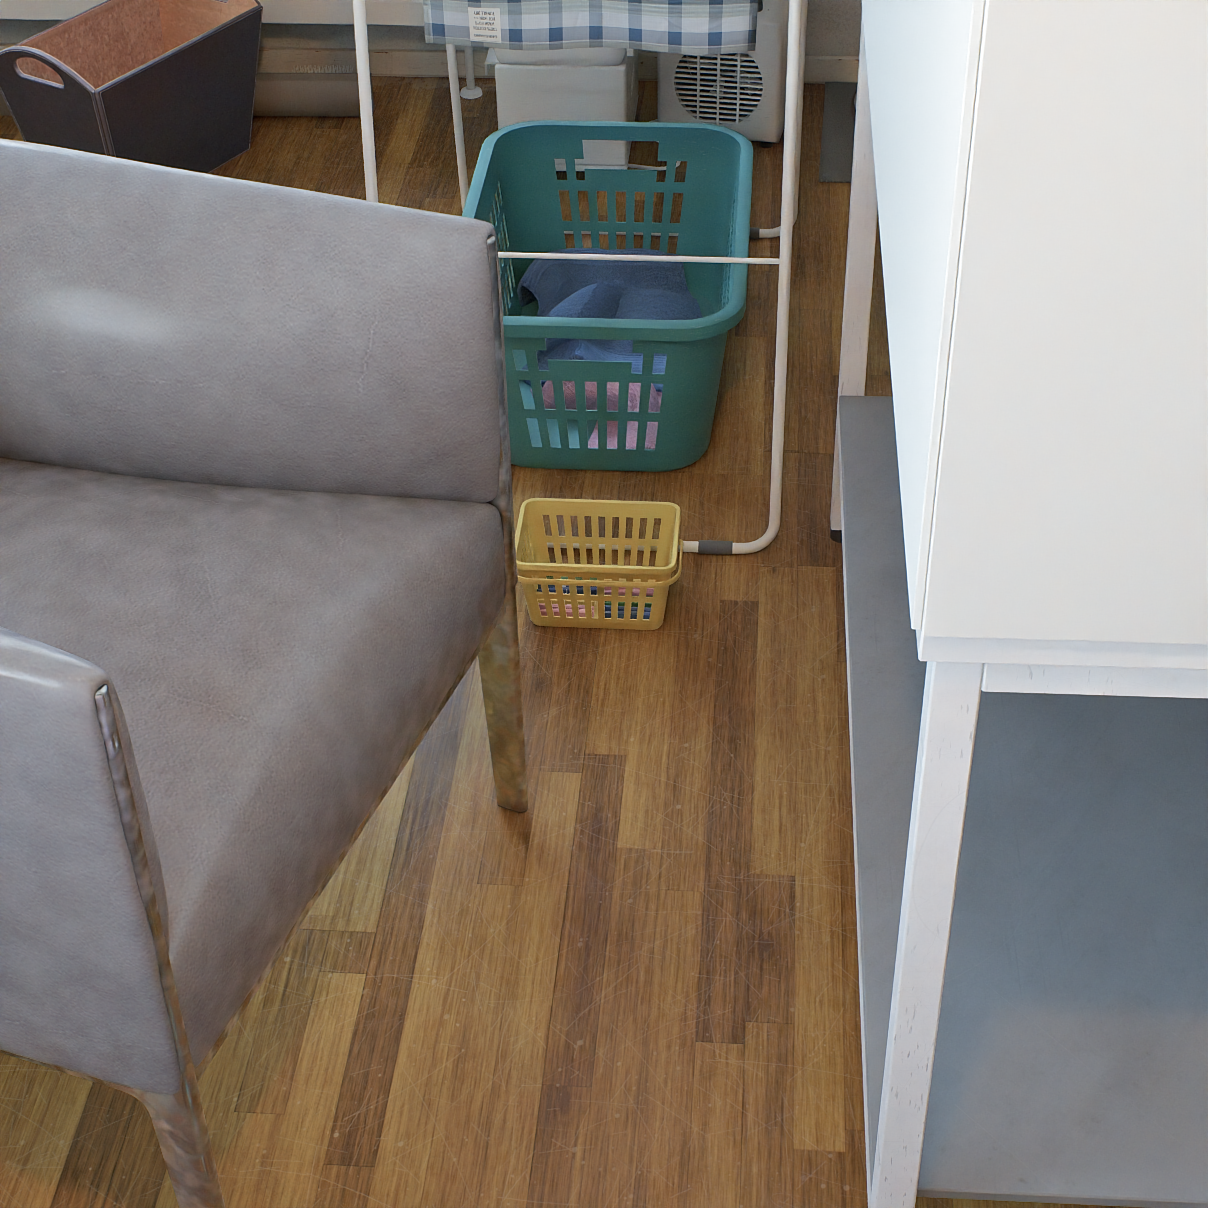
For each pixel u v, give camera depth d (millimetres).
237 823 1618
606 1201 1850
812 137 3574
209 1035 1597
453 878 2172
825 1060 1972
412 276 1814
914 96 1277
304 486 1933
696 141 3028
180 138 3393
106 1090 1958
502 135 3010
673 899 2143
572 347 2976
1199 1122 1632
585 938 2102
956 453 1103
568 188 3083
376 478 1925
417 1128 1917
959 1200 1844
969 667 1217
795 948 2086
